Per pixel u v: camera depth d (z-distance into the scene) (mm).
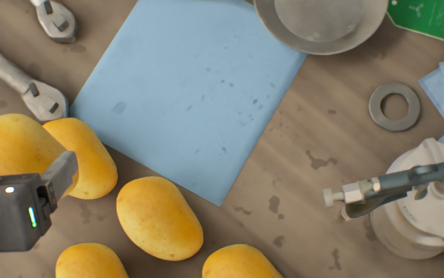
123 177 905
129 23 949
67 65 940
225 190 896
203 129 914
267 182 896
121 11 953
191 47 938
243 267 811
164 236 833
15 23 956
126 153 911
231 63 931
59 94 909
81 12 955
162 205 832
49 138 734
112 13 953
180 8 950
